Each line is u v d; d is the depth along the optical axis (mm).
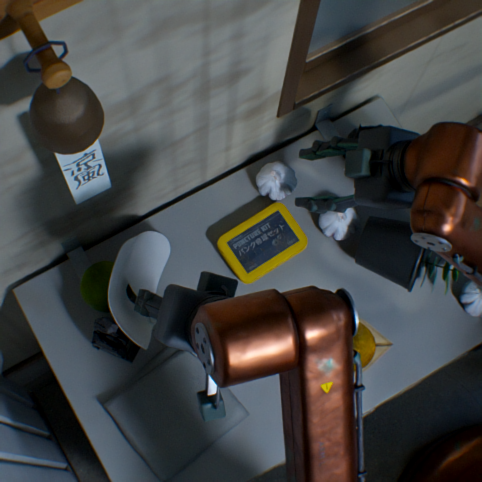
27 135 876
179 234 1283
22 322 1476
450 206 949
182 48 886
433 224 952
